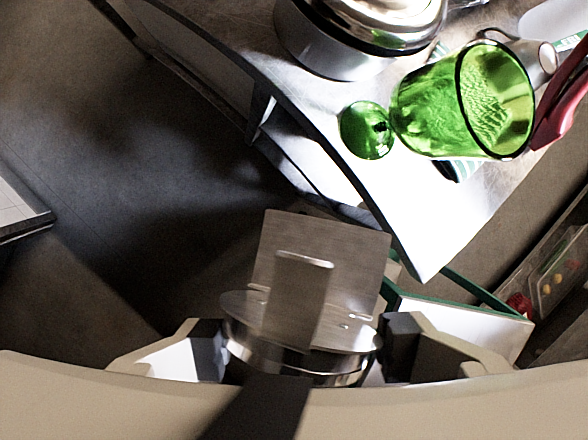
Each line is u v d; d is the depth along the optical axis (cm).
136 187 122.8
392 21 11.0
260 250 11.9
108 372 5.9
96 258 141.8
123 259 138.8
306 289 5.1
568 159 52.7
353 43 14.3
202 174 114.8
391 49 13.0
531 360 76.8
